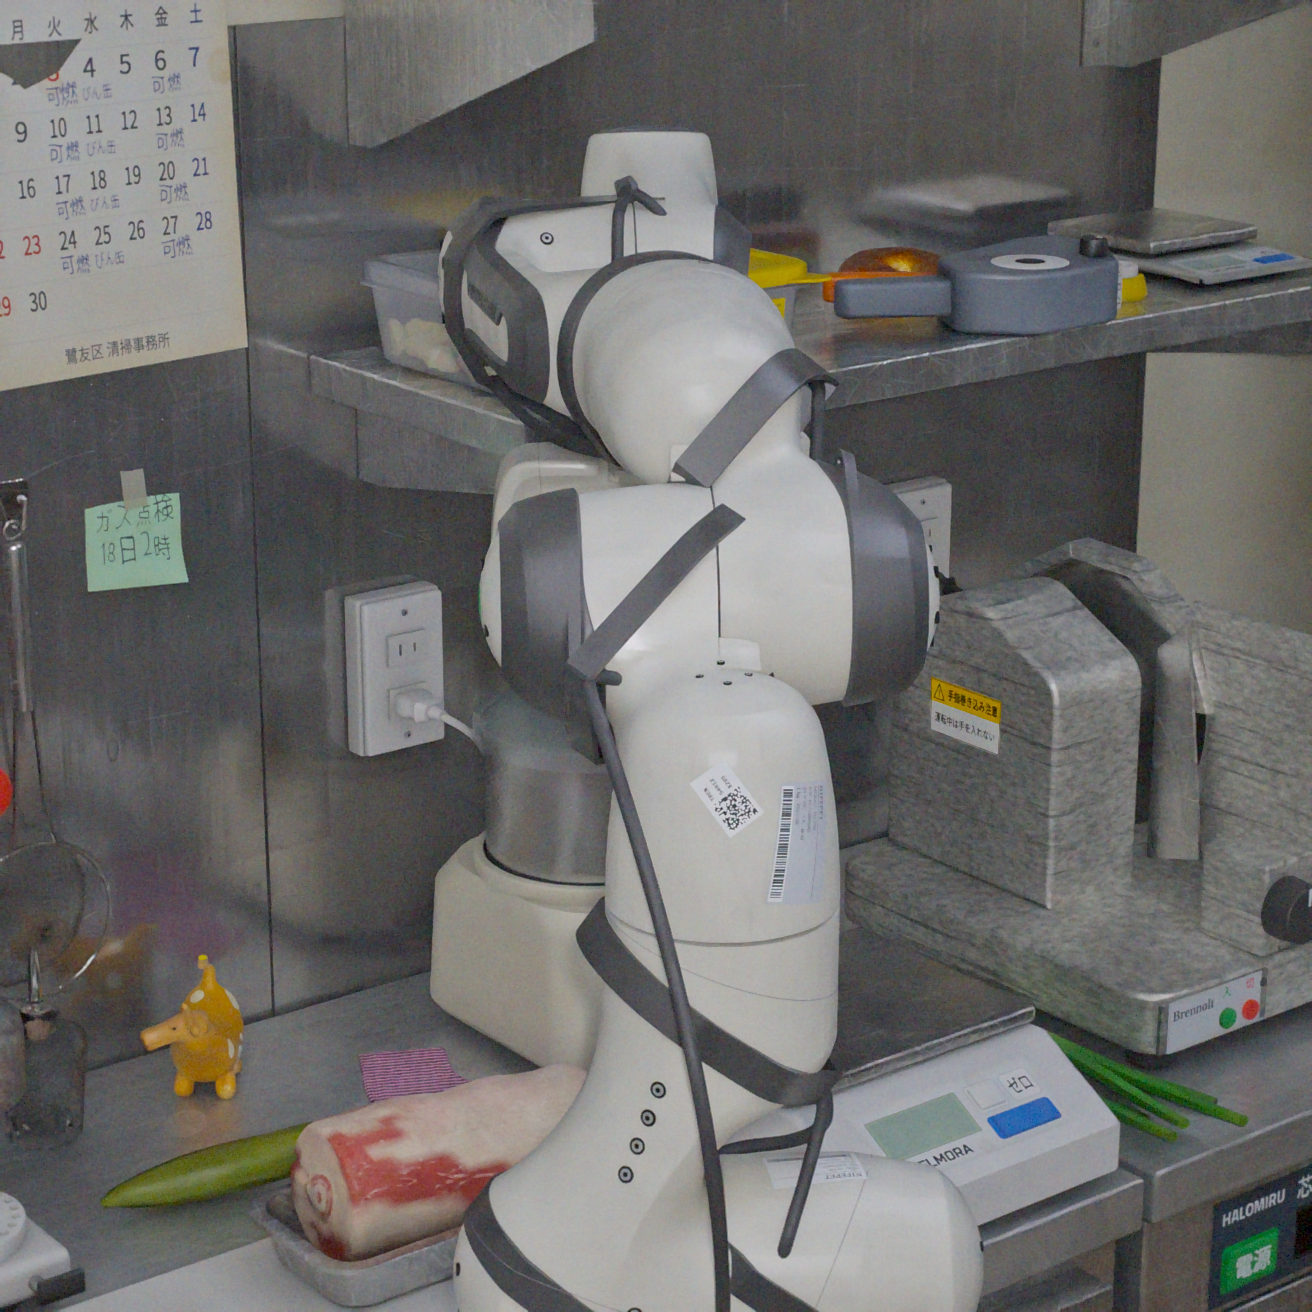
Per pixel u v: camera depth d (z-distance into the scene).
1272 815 2.372
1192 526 2.919
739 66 2.447
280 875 2.361
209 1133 2.191
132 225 2.147
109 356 2.153
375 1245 1.929
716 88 2.438
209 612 2.264
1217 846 2.341
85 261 2.129
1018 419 2.738
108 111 2.116
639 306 1.532
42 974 2.208
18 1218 1.959
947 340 2.314
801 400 1.532
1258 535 2.982
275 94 2.194
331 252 2.255
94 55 2.100
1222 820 2.415
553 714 1.465
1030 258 2.366
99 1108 2.228
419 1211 1.937
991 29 2.605
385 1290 1.916
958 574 2.738
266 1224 1.938
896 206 2.587
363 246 2.270
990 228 2.660
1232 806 2.403
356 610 2.321
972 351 2.302
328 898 2.395
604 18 2.355
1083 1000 2.308
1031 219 2.688
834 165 2.533
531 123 2.337
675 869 1.394
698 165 1.860
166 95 2.140
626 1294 1.449
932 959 2.225
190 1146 2.171
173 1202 2.075
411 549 2.363
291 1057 2.311
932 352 2.278
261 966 2.371
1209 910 2.356
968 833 2.468
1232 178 2.836
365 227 2.267
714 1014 1.409
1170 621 2.406
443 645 2.404
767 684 1.413
